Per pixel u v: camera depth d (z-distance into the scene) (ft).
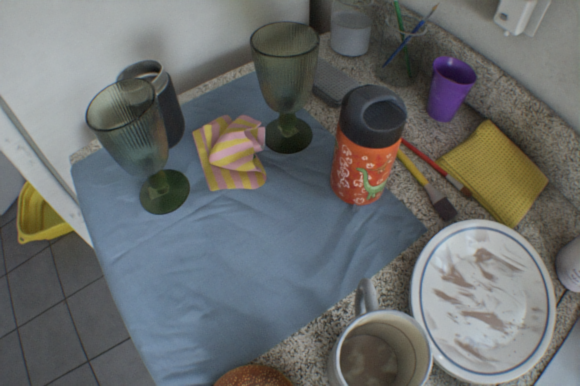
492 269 1.218
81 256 4.523
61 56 1.540
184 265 1.314
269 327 1.179
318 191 1.494
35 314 3.973
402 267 1.294
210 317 1.199
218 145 1.478
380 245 1.347
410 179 1.524
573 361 1.000
